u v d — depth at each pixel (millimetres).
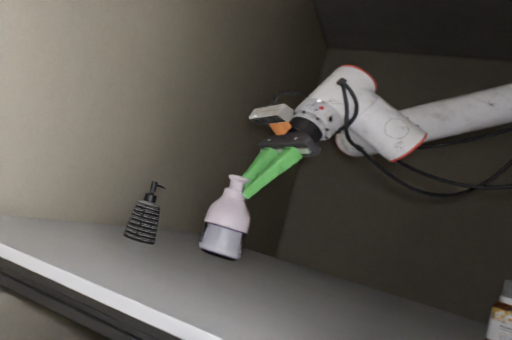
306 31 3709
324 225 4188
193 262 1208
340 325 892
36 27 1184
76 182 1457
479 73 3894
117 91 1557
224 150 2580
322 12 3860
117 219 1718
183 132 2070
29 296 759
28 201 1283
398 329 1028
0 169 1171
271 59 3024
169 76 1855
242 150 2862
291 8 3202
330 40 4375
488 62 3882
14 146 1198
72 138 1397
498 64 3845
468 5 3184
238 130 2722
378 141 856
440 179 887
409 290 3771
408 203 3917
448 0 3189
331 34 4237
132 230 1327
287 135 865
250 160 3051
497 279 3524
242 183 830
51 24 1229
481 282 3565
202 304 753
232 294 910
